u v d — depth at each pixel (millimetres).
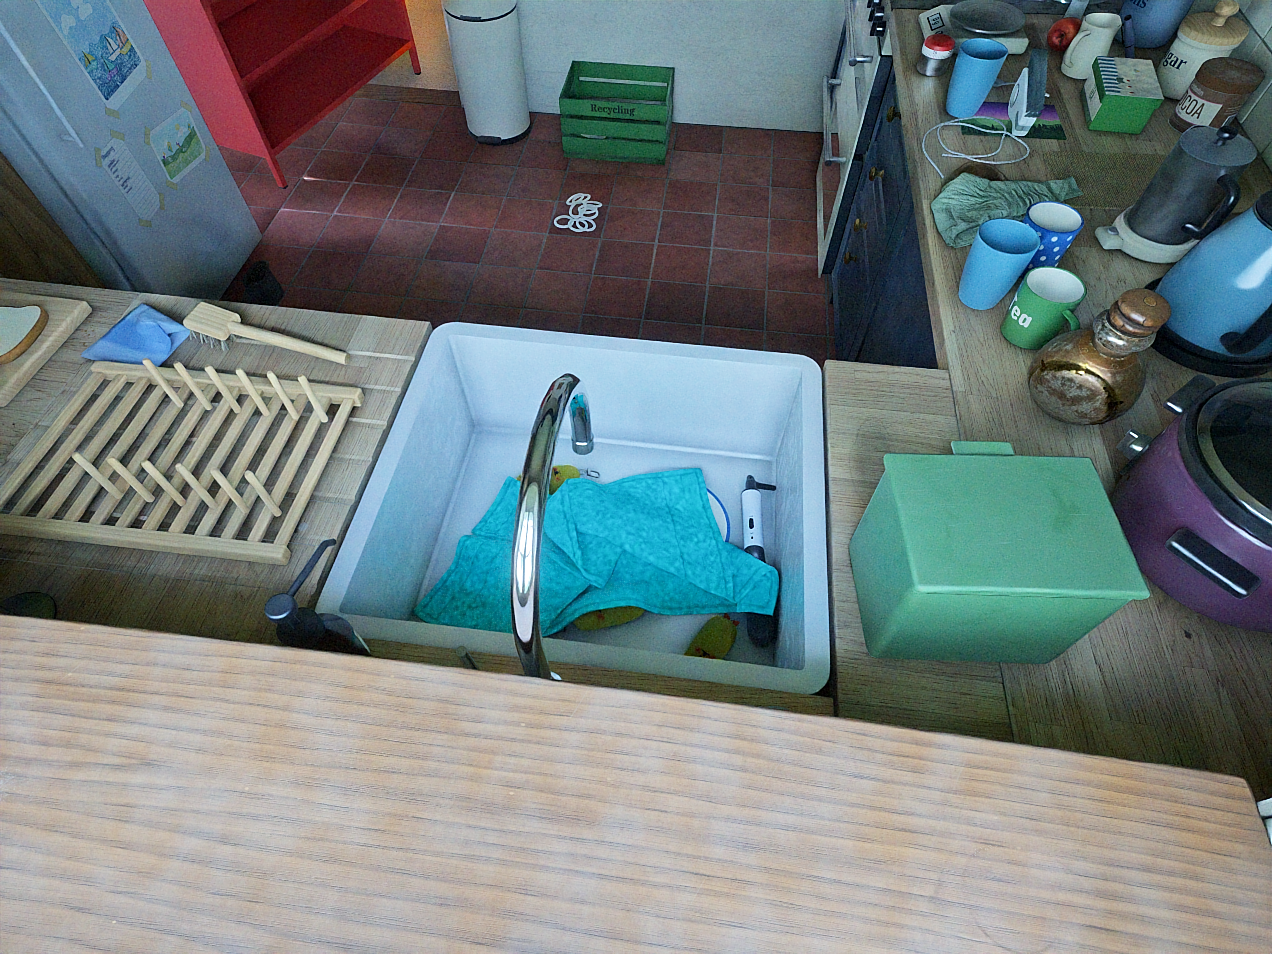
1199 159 1074
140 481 941
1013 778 544
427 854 513
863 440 982
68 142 1825
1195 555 749
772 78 2965
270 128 2829
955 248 1221
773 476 1227
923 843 519
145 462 828
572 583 1077
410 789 538
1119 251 1214
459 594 1092
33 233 1886
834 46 2843
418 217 2762
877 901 498
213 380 932
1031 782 543
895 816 528
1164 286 1072
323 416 966
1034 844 519
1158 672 797
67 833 523
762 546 1092
